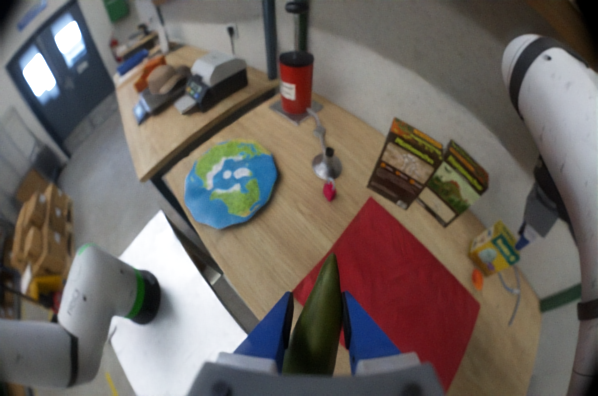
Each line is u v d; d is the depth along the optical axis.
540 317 0.267
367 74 0.525
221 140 0.600
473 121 0.347
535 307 0.290
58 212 1.192
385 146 0.384
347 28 0.462
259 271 0.411
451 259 0.409
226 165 0.511
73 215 1.487
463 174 0.330
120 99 0.913
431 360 0.302
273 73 0.794
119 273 0.315
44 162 1.515
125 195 1.603
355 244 0.436
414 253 0.422
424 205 0.472
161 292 0.452
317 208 0.481
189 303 0.445
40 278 0.737
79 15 0.972
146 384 0.326
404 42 0.374
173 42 1.371
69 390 0.593
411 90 0.449
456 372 0.276
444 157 0.351
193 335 0.408
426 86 0.406
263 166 0.509
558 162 0.060
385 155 0.401
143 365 0.350
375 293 0.383
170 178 0.532
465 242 0.428
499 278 0.366
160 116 0.734
